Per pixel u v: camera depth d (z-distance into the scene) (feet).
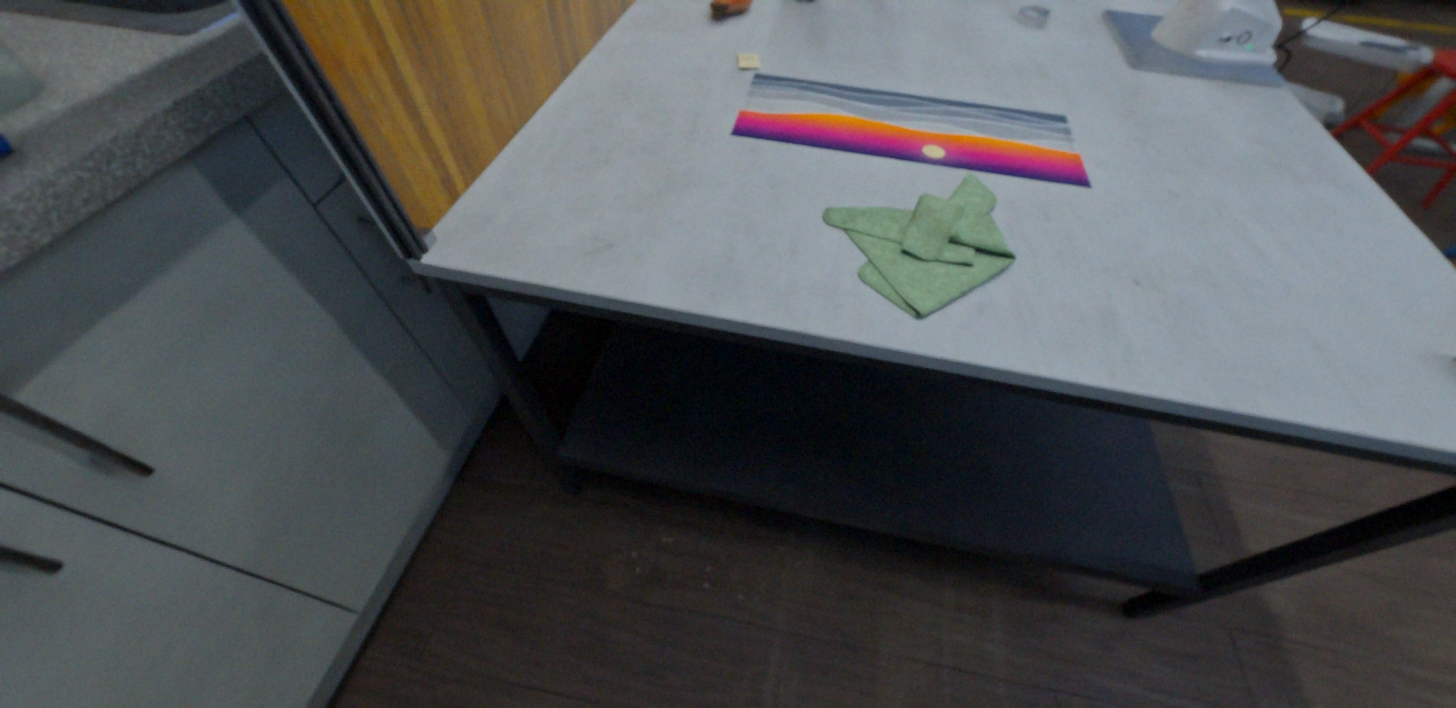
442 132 2.044
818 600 3.552
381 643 3.286
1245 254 2.212
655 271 1.993
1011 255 2.063
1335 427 1.692
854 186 2.387
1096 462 3.461
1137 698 3.284
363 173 1.663
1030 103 2.949
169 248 1.762
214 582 2.104
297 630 2.541
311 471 2.464
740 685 3.233
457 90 2.083
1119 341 1.879
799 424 3.538
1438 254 2.270
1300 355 1.876
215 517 2.064
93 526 1.689
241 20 1.963
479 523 3.768
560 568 3.605
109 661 1.796
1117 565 3.054
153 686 1.947
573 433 3.422
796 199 2.308
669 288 1.941
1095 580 3.714
